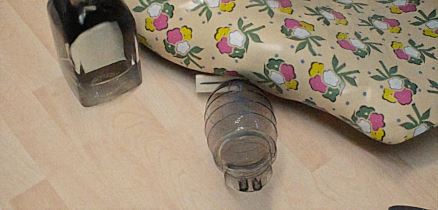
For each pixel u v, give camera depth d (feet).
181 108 1.414
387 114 1.258
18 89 1.429
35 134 1.374
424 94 1.284
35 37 1.500
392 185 1.335
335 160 1.360
